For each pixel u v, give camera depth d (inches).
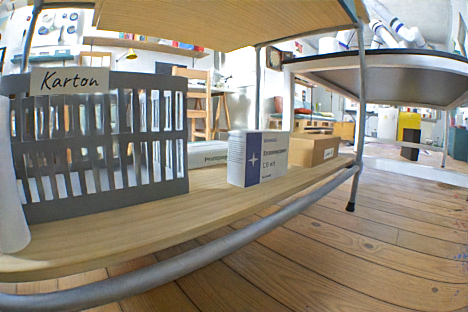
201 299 14.17
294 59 40.49
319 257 19.04
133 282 6.82
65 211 9.42
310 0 15.53
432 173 21.79
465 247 10.35
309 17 19.16
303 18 19.65
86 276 14.67
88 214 10.38
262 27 23.51
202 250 9.29
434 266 11.79
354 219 26.57
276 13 19.34
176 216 11.24
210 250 9.41
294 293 14.45
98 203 10.76
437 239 16.11
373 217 26.37
